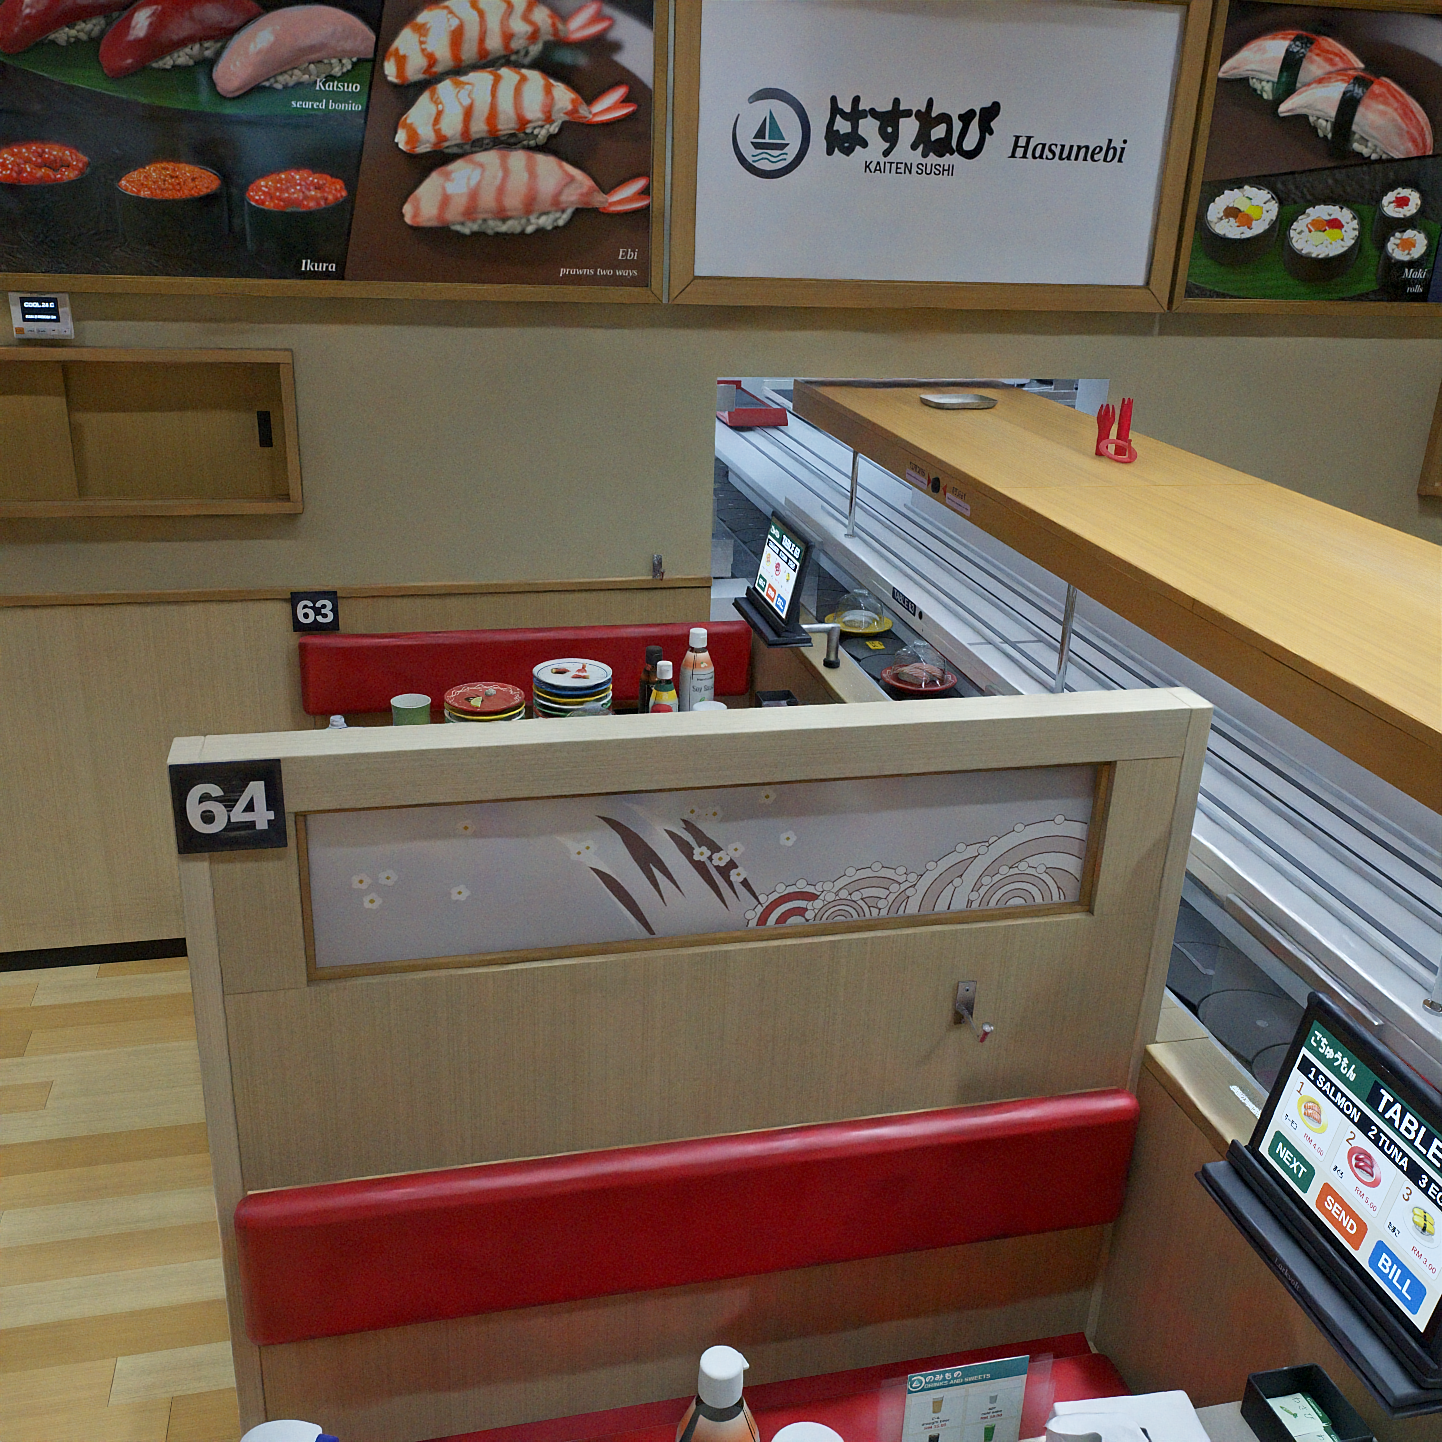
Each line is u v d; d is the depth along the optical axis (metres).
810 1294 1.702
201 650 3.042
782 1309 1.700
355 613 3.090
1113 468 2.451
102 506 2.879
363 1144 1.479
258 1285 1.448
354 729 1.371
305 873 1.365
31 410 2.823
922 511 3.231
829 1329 1.730
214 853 1.326
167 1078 2.873
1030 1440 1.290
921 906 1.565
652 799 1.441
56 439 2.853
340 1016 1.419
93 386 2.852
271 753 1.310
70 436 2.857
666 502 3.182
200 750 1.312
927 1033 1.600
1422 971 1.439
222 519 2.971
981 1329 1.791
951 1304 1.763
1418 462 3.605
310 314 2.867
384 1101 1.466
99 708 3.036
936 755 1.469
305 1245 1.442
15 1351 2.224
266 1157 1.458
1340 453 3.543
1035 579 2.694
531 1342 1.628
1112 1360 1.795
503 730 1.384
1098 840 1.571
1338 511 2.204
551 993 1.466
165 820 3.159
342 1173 1.486
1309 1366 1.328
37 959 3.215
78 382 2.843
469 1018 1.454
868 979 1.554
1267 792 1.809
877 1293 1.727
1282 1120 1.263
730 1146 1.543
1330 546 1.993
